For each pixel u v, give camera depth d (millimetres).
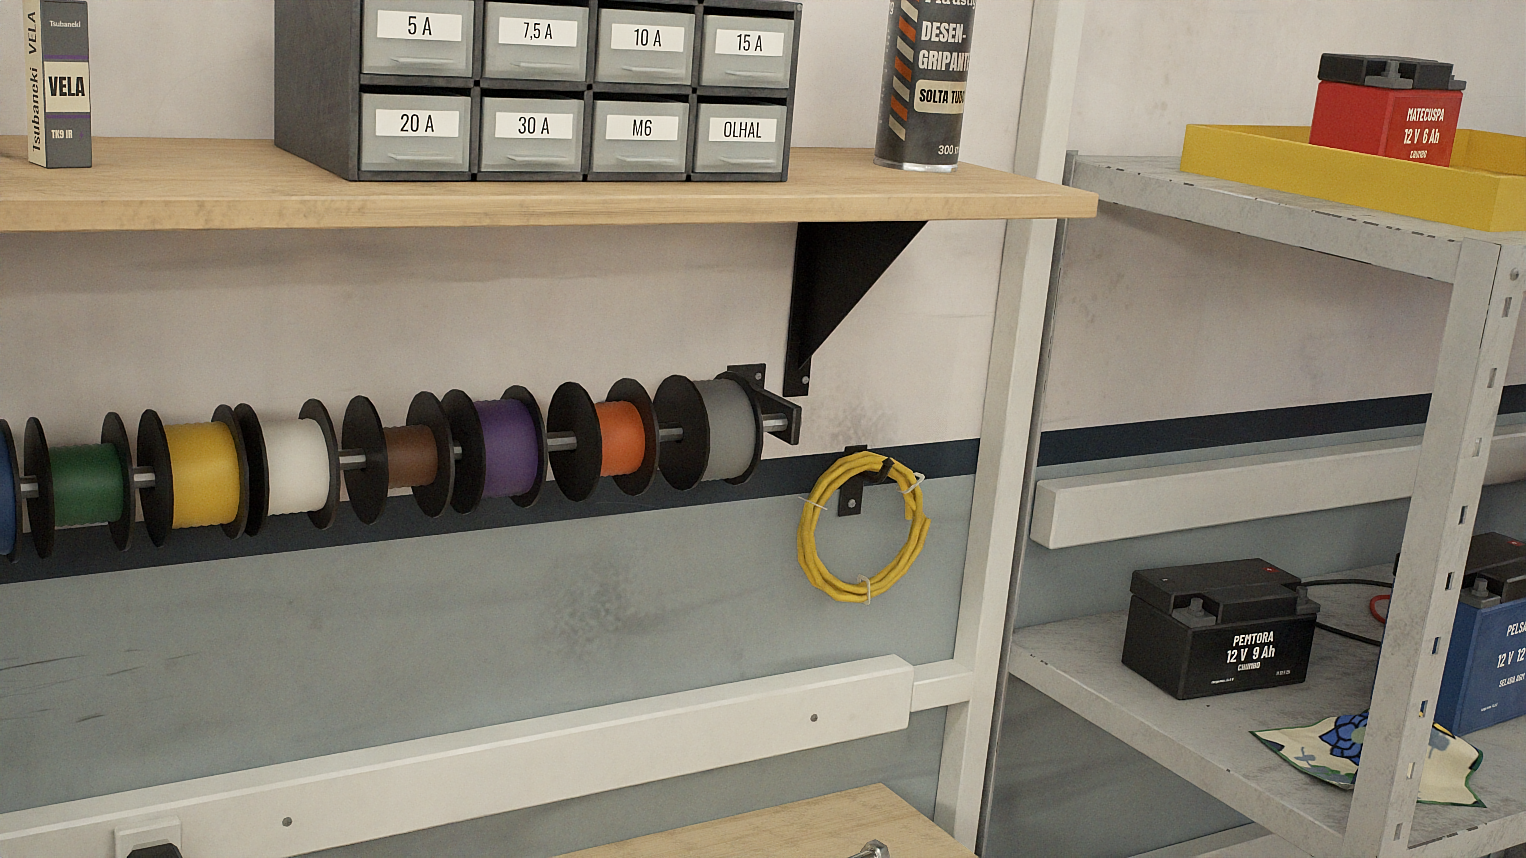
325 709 1295
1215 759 1411
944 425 1542
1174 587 1530
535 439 1210
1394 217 1274
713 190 1089
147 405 1161
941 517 1571
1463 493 1197
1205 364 1699
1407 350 1860
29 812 1188
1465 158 1682
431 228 1233
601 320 1327
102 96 1092
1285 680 1568
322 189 962
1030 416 1546
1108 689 1531
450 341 1265
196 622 1223
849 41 1375
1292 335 1755
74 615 1175
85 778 1212
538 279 1289
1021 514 1586
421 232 1229
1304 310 1754
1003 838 1738
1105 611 1723
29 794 1194
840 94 1384
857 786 1610
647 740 1421
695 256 1355
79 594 1173
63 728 1193
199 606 1220
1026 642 1622
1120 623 1690
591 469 1238
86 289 1120
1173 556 1754
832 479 1457
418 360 1256
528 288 1286
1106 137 1547
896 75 1267
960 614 1612
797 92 1362
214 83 1126
